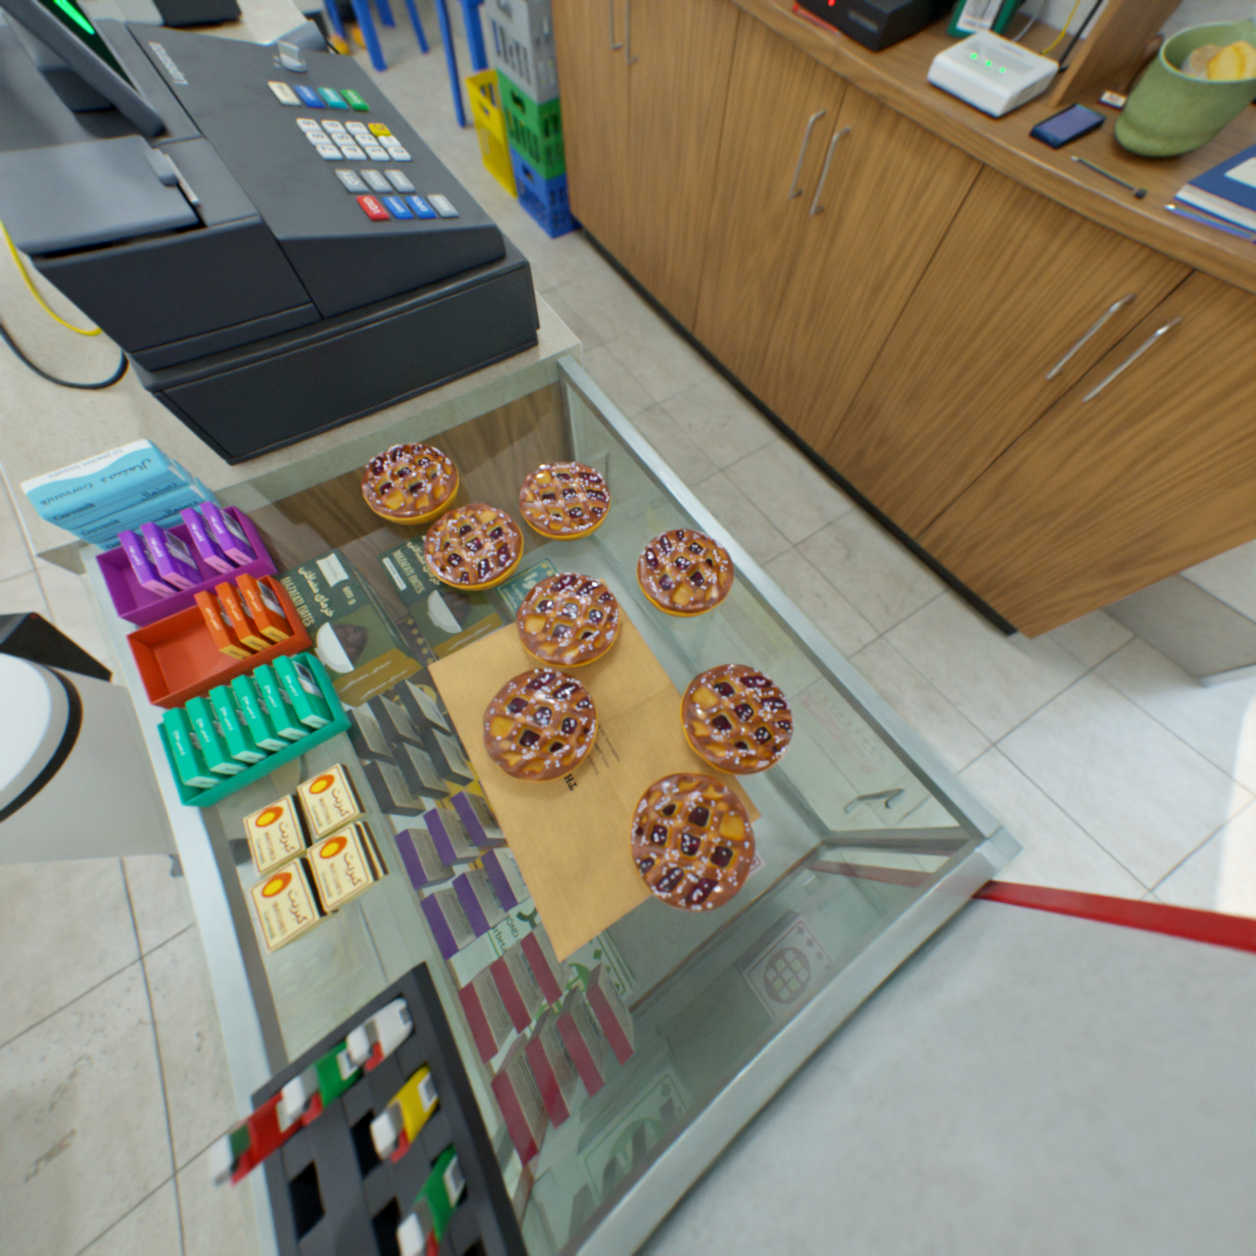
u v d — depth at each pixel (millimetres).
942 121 1014
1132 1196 220
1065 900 373
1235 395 899
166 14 949
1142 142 899
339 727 462
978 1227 241
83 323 685
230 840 1186
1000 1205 243
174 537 530
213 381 522
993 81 971
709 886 394
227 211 469
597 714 477
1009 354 1104
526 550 1016
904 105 1051
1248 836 1303
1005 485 1240
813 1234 287
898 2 1054
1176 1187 215
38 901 1217
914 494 1453
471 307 602
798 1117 361
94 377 649
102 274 447
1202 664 1434
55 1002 1144
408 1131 312
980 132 979
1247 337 862
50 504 486
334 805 432
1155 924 313
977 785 1334
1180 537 1041
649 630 958
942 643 1499
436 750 572
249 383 539
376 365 592
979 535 1358
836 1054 389
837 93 1150
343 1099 348
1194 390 928
